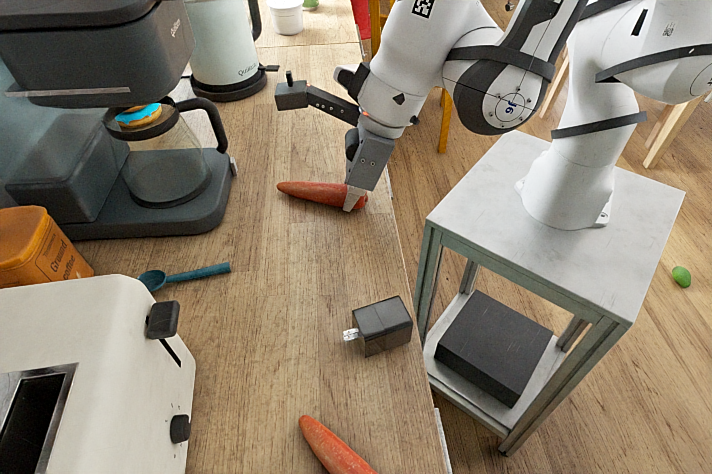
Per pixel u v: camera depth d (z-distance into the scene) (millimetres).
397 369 516
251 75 938
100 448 293
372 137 573
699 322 1565
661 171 2138
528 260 761
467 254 827
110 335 343
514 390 1158
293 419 479
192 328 559
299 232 670
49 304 362
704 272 1716
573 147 708
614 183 882
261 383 507
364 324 500
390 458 450
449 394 1266
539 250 776
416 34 489
